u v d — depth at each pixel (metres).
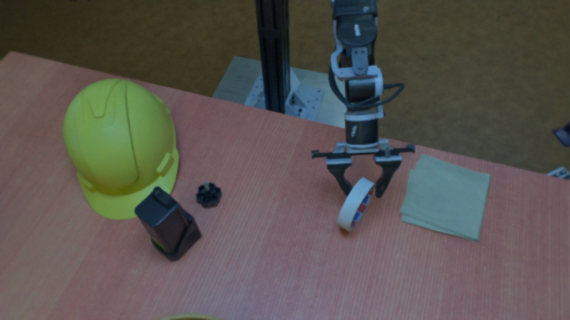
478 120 1.897
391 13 2.328
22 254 0.805
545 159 1.773
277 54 1.106
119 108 0.782
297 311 0.735
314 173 0.892
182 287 0.763
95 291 0.763
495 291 0.747
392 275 0.767
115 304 0.749
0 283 0.775
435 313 0.728
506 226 0.815
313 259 0.787
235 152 0.927
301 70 1.428
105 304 0.749
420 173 0.881
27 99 1.029
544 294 0.742
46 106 1.015
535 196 0.850
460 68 2.081
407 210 0.832
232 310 0.739
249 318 0.730
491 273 0.765
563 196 0.848
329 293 0.751
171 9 2.392
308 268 0.778
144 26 2.314
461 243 0.798
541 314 0.723
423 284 0.756
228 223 0.832
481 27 2.247
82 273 0.782
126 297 0.755
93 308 0.746
